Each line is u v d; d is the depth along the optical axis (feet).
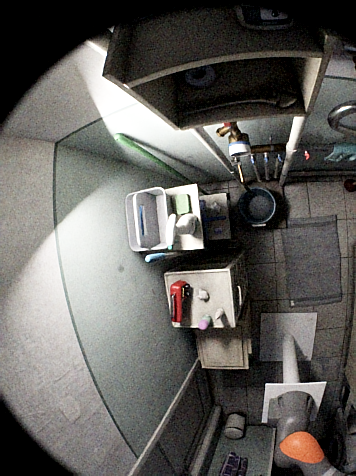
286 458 2.288
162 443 3.613
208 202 4.563
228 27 0.511
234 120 1.168
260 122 2.229
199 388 6.238
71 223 2.067
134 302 3.205
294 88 0.994
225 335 4.687
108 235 2.716
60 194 1.880
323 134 2.535
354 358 5.135
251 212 5.801
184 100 1.171
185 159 3.506
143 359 3.223
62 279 1.915
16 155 1.228
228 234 4.599
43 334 1.569
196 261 5.154
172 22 0.533
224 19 0.501
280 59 1.000
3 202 1.182
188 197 3.146
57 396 1.516
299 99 1.046
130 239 3.125
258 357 6.615
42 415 1.235
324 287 5.872
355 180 5.222
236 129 1.940
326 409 6.525
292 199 5.678
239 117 1.138
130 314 3.070
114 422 2.211
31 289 1.510
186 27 0.534
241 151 2.276
